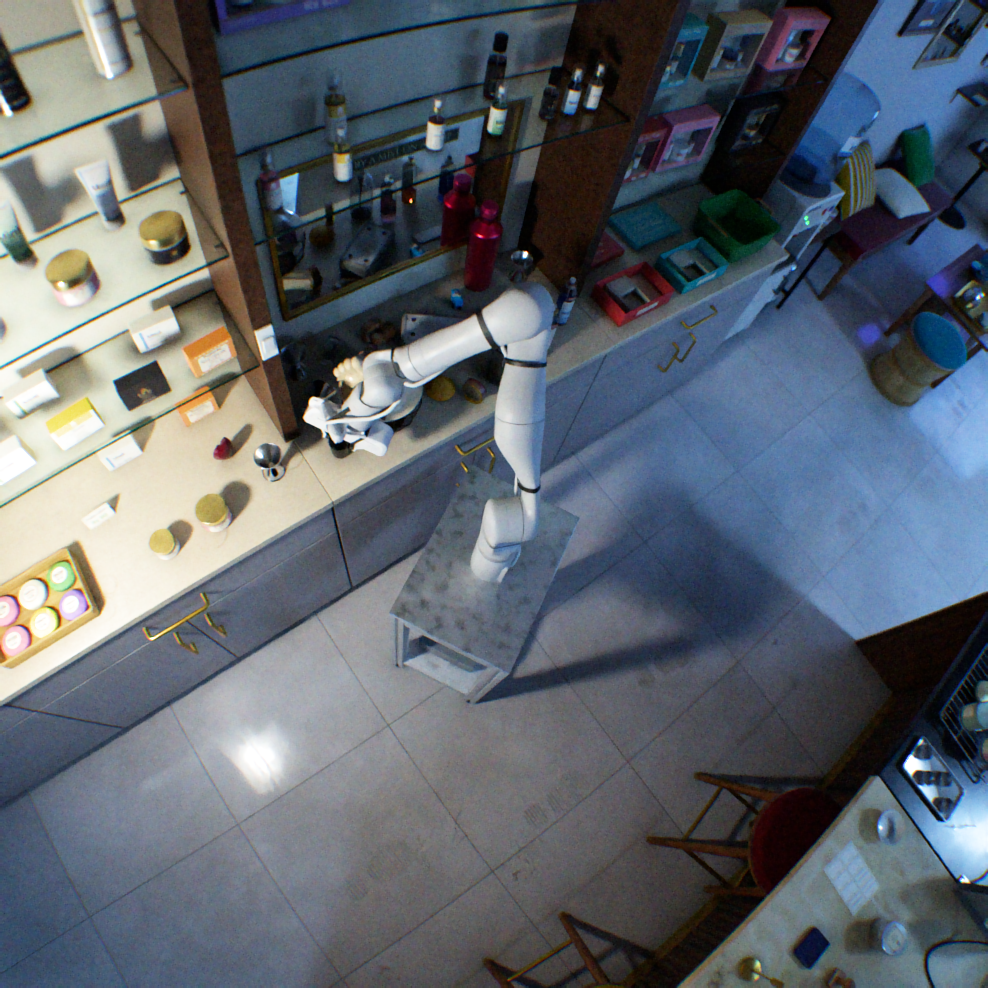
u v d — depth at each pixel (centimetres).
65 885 161.1
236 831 179.3
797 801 147.7
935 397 312.7
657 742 213.0
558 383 174.6
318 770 192.1
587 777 204.5
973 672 142.0
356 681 206.3
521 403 109.7
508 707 210.8
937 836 122.2
